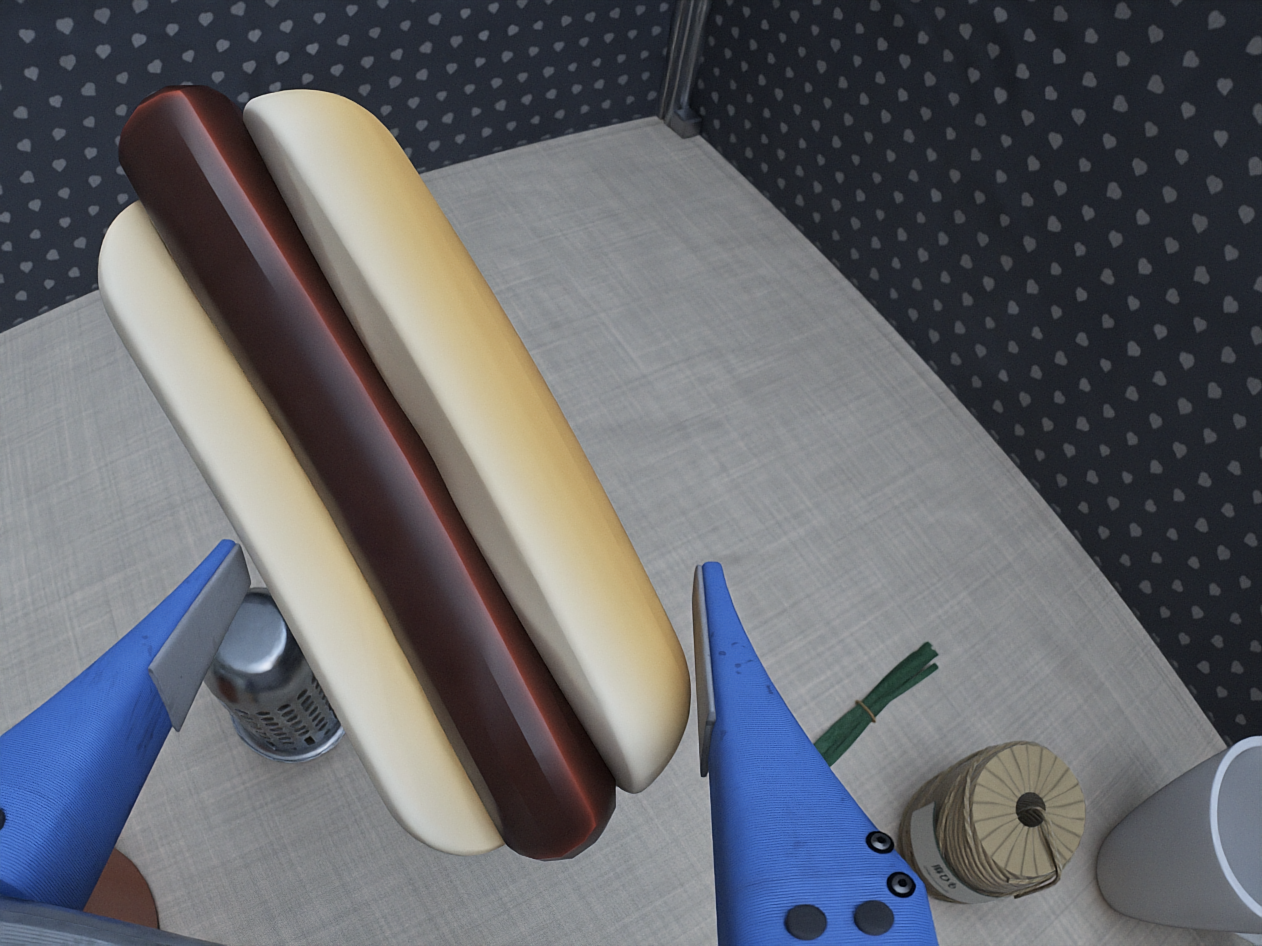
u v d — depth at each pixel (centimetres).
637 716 12.2
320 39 44.2
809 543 44.5
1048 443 46.6
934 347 52.2
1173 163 32.2
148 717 10.7
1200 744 40.2
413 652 13.1
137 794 10.2
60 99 36.5
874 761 38.1
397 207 12.0
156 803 31.9
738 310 53.7
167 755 33.2
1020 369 46.5
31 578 36.5
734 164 62.6
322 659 13.0
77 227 43.4
